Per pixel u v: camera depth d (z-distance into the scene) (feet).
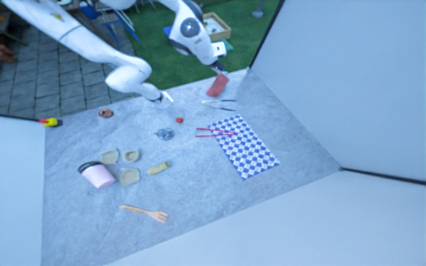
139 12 9.031
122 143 2.328
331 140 2.017
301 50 1.742
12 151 1.926
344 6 1.182
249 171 2.073
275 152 2.207
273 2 9.264
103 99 5.855
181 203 1.913
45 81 6.398
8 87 6.277
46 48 7.506
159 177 2.072
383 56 1.120
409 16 0.920
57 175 2.115
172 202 1.920
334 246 0.984
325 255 0.944
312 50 1.616
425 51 0.931
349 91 1.476
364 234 1.000
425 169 1.231
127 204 1.920
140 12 9.028
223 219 1.785
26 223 1.711
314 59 1.648
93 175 1.760
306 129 2.375
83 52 1.147
